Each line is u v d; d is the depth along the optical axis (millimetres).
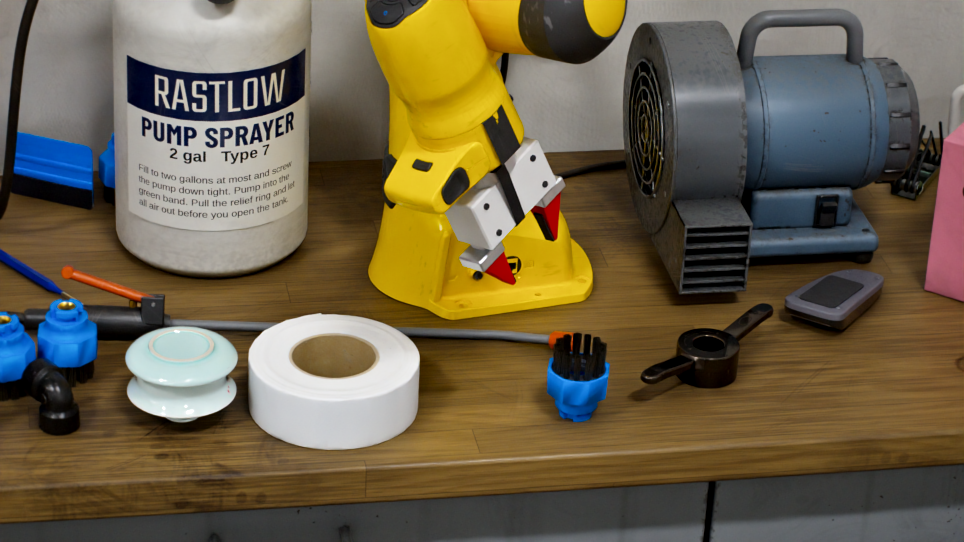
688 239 2832
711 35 2769
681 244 2714
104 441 2481
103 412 2525
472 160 2330
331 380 2491
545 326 2704
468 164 2329
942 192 2747
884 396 2614
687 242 2826
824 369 2654
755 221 2826
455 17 2276
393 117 2682
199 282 2750
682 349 2610
